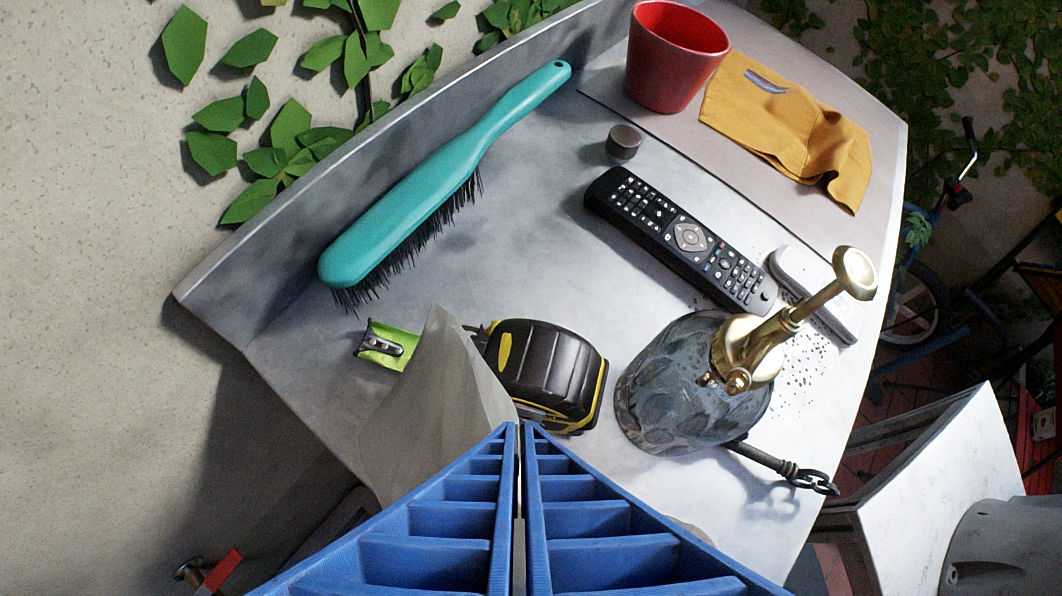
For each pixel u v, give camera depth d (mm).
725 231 398
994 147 803
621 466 298
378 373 311
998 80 682
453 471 100
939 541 331
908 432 562
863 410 1204
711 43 413
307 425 289
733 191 422
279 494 570
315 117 255
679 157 434
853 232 418
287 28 194
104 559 273
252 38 176
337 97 259
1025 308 967
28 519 176
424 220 338
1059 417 530
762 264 386
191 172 201
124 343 216
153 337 237
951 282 1190
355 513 864
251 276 270
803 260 374
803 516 288
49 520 197
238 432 392
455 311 337
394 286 341
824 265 395
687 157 433
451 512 79
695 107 472
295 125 242
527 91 350
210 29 158
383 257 296
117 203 168
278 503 585
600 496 92
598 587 64
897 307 1130
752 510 289
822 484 270
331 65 237
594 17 423
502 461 107
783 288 377
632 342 340
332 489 771
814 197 433
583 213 388
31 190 119
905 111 976
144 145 165
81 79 116
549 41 389
